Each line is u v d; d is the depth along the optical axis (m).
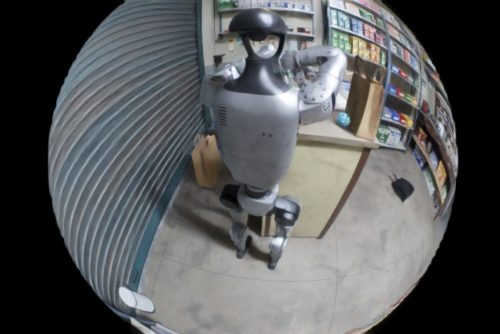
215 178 1.656
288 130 0.369
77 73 0.256
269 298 0.872
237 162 0.486
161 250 1.115
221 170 1.801
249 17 0.236
